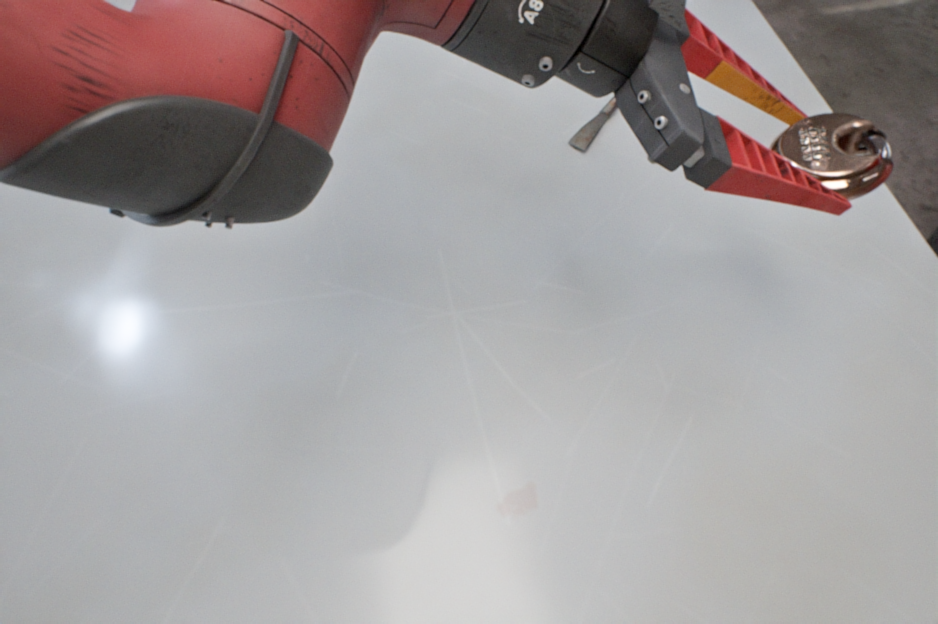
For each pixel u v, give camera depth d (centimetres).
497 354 51.2
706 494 45.4
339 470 46.2
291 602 41.6
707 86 68.1
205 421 48.1
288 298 53.9
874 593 41.9
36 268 55.5
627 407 48.8
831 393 49.4
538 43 28.5
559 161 62.2
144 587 42.0
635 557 43.1
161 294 54.1
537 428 47.9
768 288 54.5
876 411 48.7
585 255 56.3
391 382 49.9
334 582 42.3
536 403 49.0
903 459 46.7
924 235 155.7
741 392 49.5
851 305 53.7
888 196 60.1
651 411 48.7
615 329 52.4
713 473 46.1
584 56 30.2
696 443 47.3
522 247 56.7
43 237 57.2
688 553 43.3
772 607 41.5
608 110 64.4
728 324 52.7
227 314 53.0
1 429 47.7
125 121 18.2
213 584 42.1
